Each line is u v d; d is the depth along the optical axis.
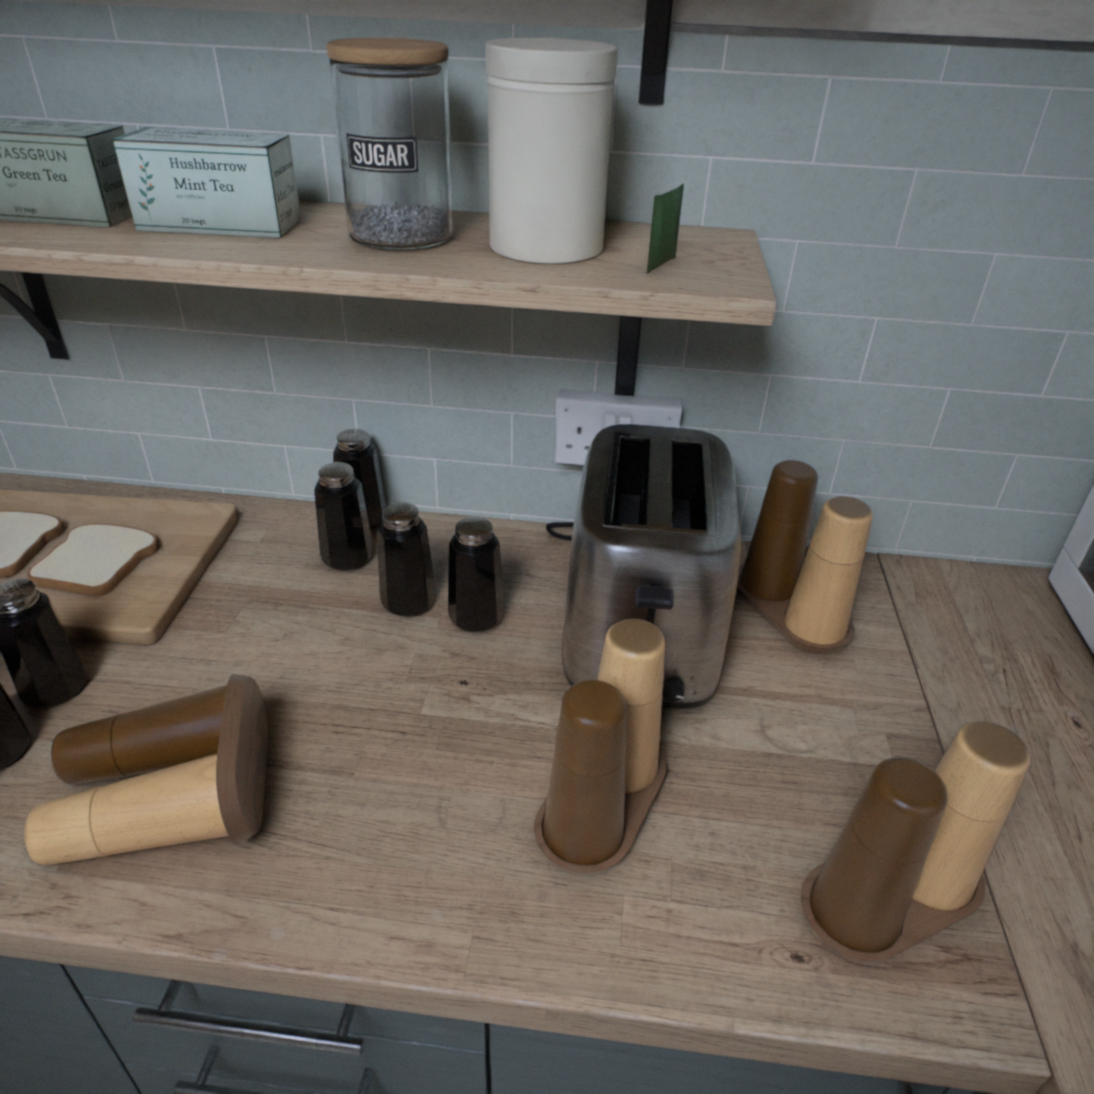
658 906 0.668
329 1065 0.804
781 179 0.834
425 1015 0.720
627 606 0.766
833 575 0.863
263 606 0.950
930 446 0.983
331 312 0.972
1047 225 0.830
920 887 0.658
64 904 0.654
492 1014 0.619
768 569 0.948
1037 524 1.026
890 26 0.751
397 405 1.034
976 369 0.923
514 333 0.961
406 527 0.882
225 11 0.805
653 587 0.739
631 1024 0.603
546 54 0.648
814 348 0.930
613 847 0.685
